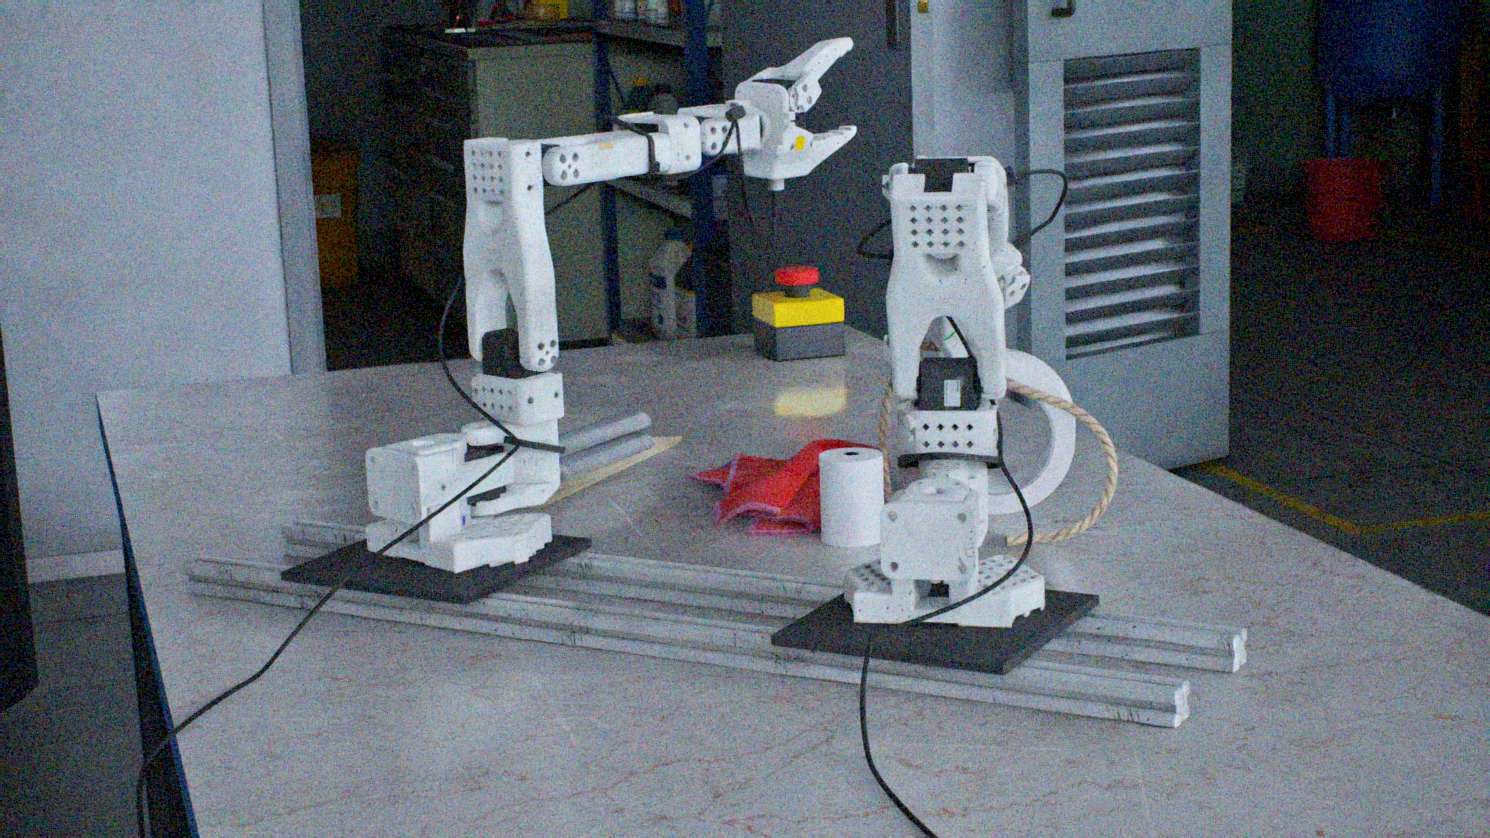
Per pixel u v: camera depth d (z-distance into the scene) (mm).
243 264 4334
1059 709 1217
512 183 1441
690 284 5675
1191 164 4767
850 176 4034
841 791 1122
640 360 2214
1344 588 1418
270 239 4339
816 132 4147
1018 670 1225
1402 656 1290
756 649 1299
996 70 4697
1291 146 9073
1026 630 1271
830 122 4086
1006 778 1131
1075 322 4658
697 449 1842
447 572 1423
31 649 3597
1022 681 1224
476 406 1469
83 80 4188
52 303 4247
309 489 1756
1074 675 1214
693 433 1898
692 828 1083
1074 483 1694
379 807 1122
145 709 2165
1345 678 1257
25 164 4187
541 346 1465
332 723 1242
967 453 1320
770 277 4422
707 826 1085
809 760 1164
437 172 6607
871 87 3915
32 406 4271
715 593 1421
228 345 4354
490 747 1198
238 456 1873
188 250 4299
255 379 2187
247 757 1195
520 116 6047
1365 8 8451
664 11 5483
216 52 4246
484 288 1479
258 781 1161
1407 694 1229
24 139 4178
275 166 4317
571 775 1155
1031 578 1312
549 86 6054
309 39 7905
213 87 4257
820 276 4203
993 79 4699
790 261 4323
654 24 5579
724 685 1281
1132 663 1294
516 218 1445
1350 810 1077
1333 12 8567
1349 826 1059
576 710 1249
